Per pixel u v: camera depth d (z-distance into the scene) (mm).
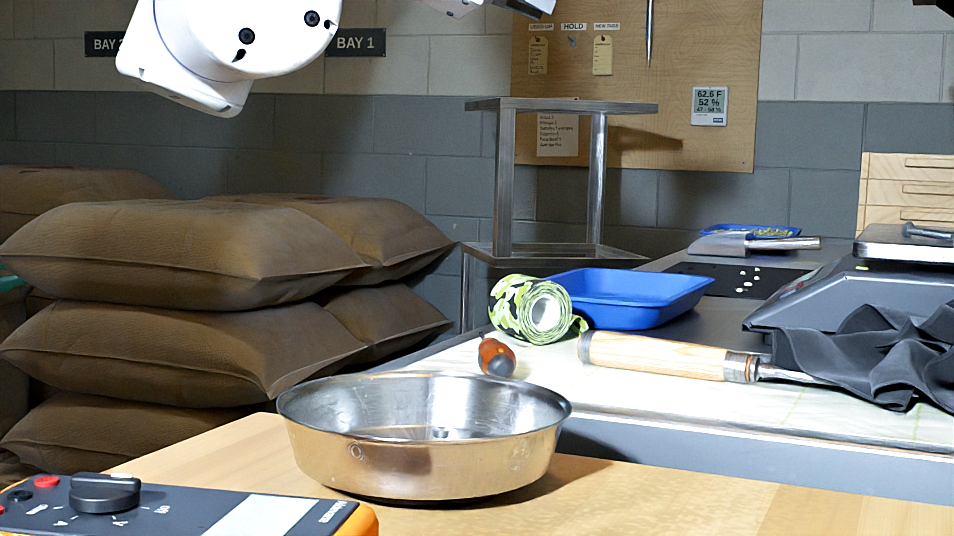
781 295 1001
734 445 697
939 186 1741
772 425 709
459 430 628
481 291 3795
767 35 3366
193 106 874
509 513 526
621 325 1043
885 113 3262
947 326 817
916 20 3207
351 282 3319
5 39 4469
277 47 686
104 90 4308
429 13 3771
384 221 3389
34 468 3119
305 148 3999
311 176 4001
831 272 1010
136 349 2809
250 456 607
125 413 2871
